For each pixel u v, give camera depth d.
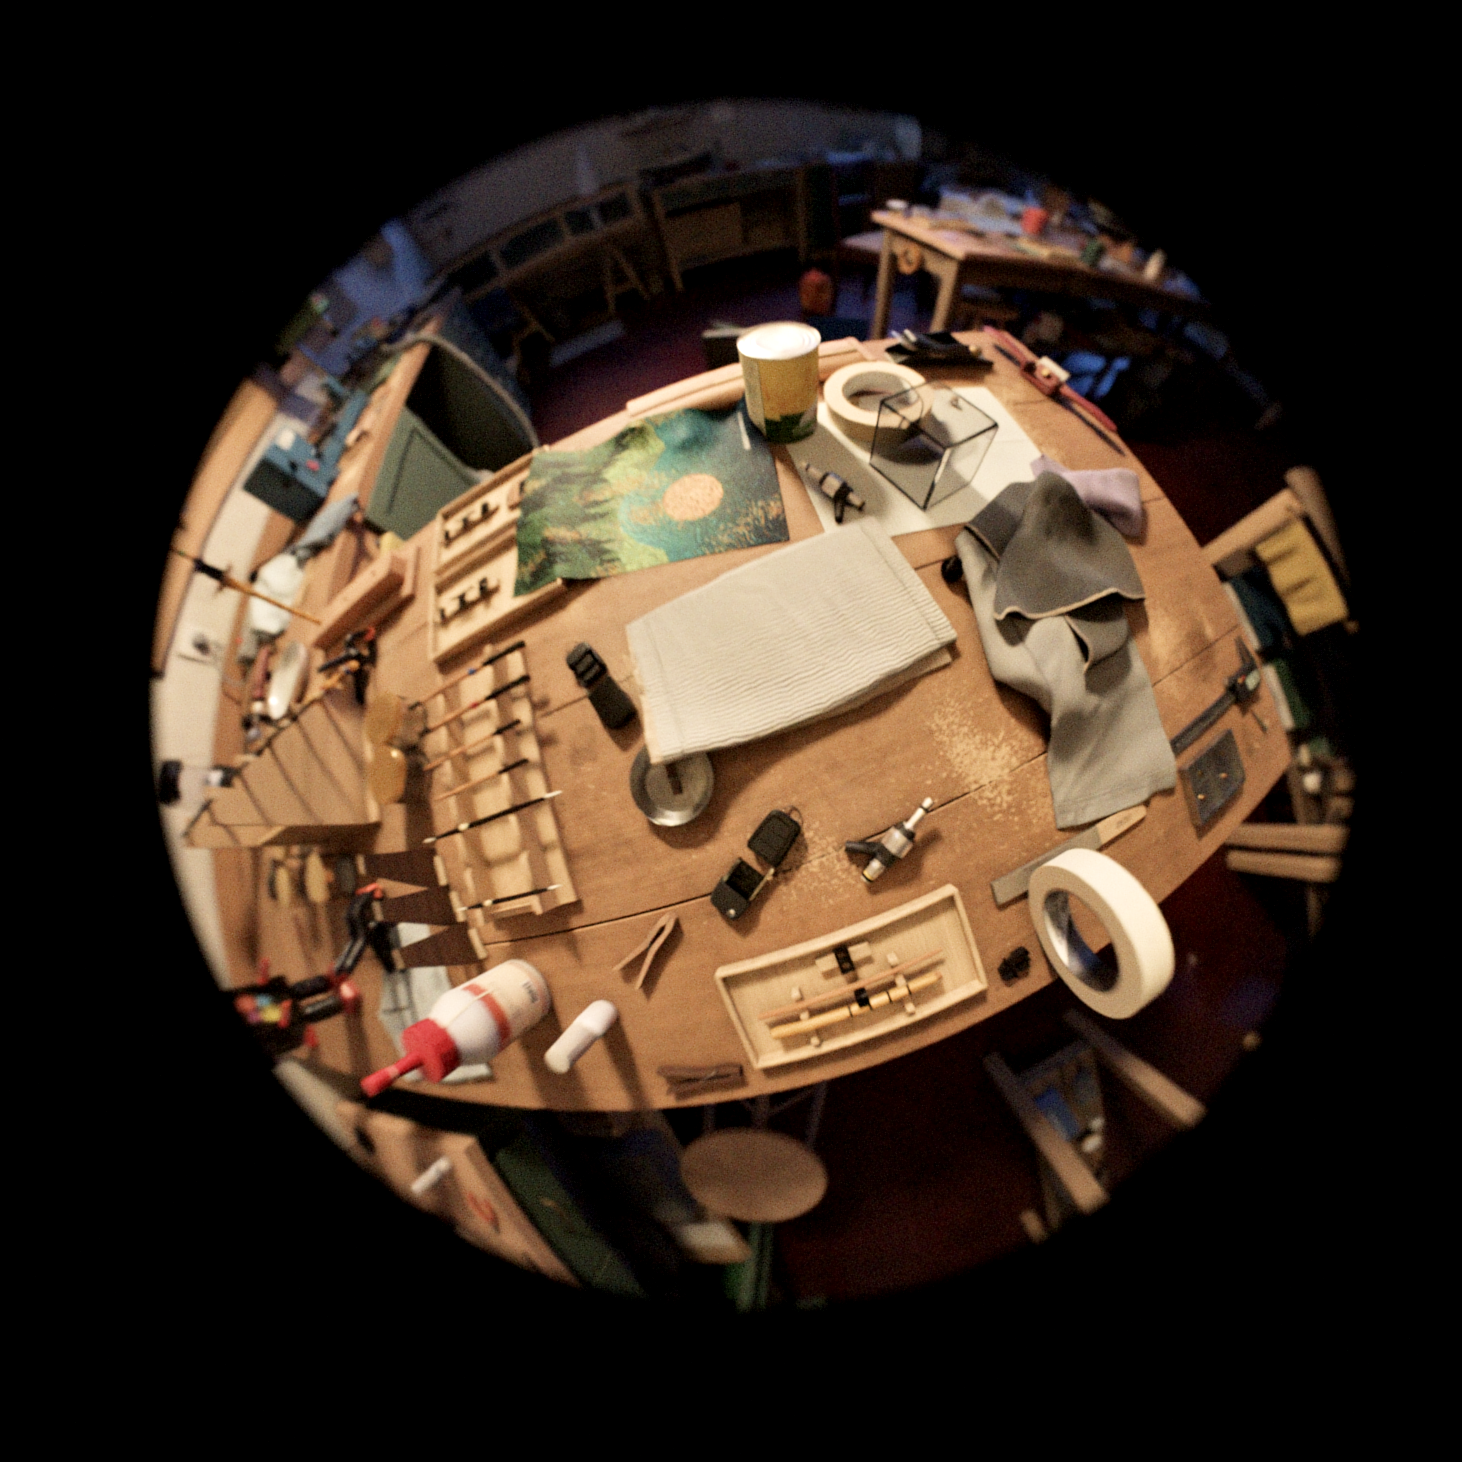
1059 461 0.305
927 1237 0.610
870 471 0.320
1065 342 1.034
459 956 0.238
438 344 0.727
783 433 0.322
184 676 0.289
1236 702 0.222
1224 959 0.709
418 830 0.295
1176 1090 0.337
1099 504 0.265
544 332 1.873
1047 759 0.244
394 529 0.596
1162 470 1.196
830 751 0.270
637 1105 0.219
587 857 0.272
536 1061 0.234
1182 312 0.677
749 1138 0.455
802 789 0.266
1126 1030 0.744
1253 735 0.214
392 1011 0.251
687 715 0.270
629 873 0.266
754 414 0.312
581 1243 0.264
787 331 0.252
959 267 0.684
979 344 0.362
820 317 1.271
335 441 0.521
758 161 1.273
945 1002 0.208
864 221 1.584
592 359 1.795
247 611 0.432
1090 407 0.292
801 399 0.285
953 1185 0.684
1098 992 0.146
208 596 0.348
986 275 0.707
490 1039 0.171
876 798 0.259
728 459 0.341
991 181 1.234
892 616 0.275
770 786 0.269
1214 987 0.689
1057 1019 0.816
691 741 0.252
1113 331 1.001
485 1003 0.188
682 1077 0.215
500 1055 0.236
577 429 1.603
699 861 0.263
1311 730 0.560
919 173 1.370
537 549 0.331
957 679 0.270
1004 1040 0.830
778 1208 0.400
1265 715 0.214
